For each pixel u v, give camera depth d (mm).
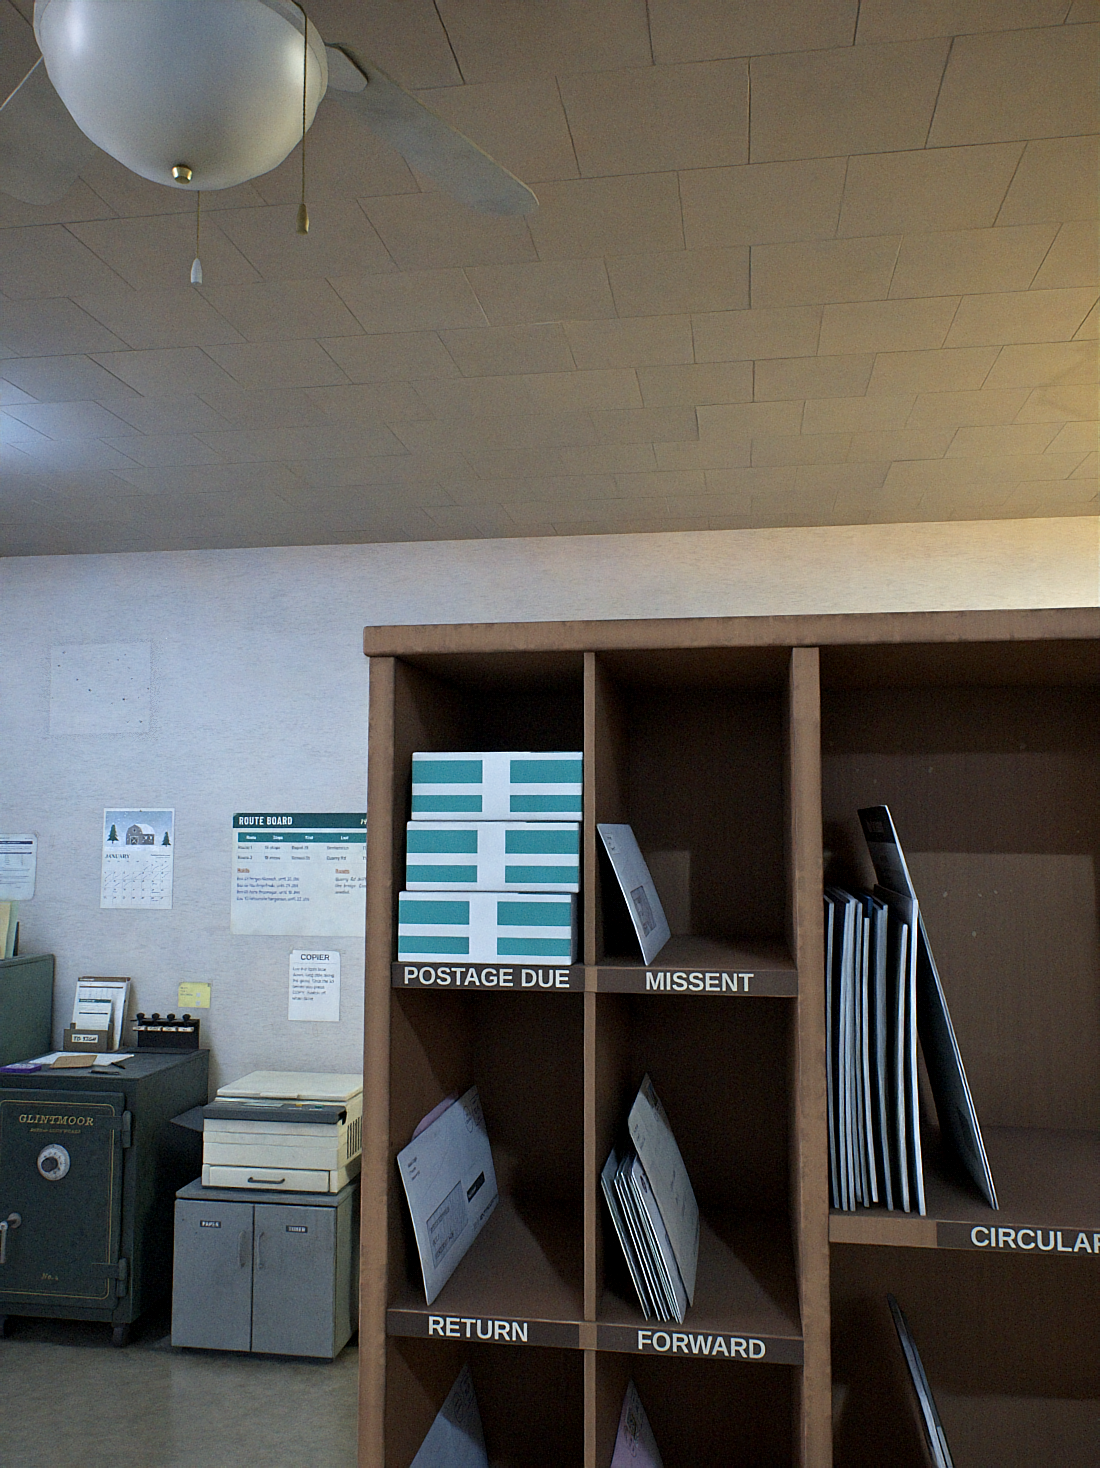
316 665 4958
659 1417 1049
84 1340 4329
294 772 4934
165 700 5053
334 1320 4130
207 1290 4196
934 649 832
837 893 920
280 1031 4852
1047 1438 998
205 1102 4811
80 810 5074
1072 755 1040
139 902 4993
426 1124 928
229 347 2948
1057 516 4517
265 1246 4176
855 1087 817
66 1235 4249
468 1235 950
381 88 1539
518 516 4533
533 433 3584
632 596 4769
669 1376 1051
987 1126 1023
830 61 1847
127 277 2573
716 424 3496
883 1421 1020
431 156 1709
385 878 853
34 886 5070
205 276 2569
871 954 826
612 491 4196
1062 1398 999
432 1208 877
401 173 2165
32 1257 4262
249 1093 4392
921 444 3678
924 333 2856
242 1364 4138
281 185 2206
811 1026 798
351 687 4926
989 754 1051
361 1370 826
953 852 1049
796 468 3930
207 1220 4218
